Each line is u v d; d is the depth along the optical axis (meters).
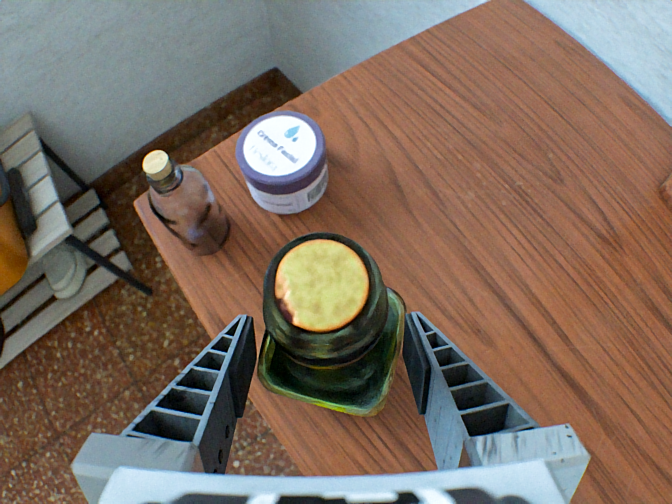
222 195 0.325
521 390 0.262
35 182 0.754
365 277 0.081
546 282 0.288
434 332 0.125
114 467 0.068
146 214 0.322
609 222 0.303
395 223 0.310
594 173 0.320
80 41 0.817
